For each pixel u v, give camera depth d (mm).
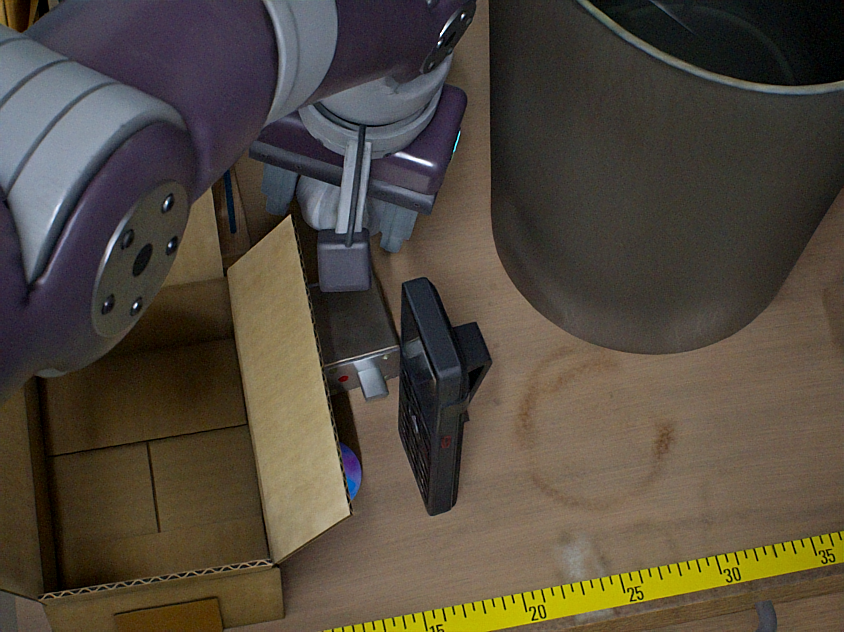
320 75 689
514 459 981
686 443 989
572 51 788
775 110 748
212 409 983
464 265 1038
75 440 973
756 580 952
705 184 816
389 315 1021
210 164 614
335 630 932
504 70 883
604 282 940
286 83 655
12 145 545
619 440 988
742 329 1023
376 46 733
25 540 868
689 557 957
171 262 602
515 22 834
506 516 965
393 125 881
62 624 886
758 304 990
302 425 880
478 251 1042
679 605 945
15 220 540
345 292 993
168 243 593
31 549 869
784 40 969
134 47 591
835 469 984
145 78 587
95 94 560
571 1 759
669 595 946
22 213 540
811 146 786
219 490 964
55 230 541
